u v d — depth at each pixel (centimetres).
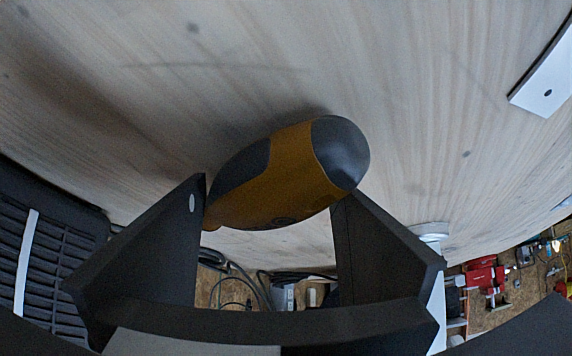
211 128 9.2
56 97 7.1
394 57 6.1
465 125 8.4
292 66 6.7
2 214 9.7
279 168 7.0
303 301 90.3
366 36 5.6
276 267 49.7
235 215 8.7
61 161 11.9
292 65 6.6
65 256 14.1
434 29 5.1
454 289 35.3
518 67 5.4
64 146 10.4
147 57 6.2
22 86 6.2
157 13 5.0
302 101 7.9
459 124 8.4
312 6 5.0
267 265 46.8
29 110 7.6
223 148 10.4
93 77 6.6
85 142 10.0
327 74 6.9
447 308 34.9
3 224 9.8
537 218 25.0
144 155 11.1
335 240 9.2
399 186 13.5
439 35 5.2
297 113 8.4
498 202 16.7
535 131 8.0
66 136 9.5
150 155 11.1
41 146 10.3
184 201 7.5
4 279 8.6
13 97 6.6
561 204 19.4
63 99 7.3
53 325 10.8
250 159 7.8
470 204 16.7
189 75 6.9
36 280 11.2
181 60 6.4
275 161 7.1
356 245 6.9
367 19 5.2
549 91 5.7
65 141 9.9
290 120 8.8
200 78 7.1
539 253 204.3
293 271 57.2
